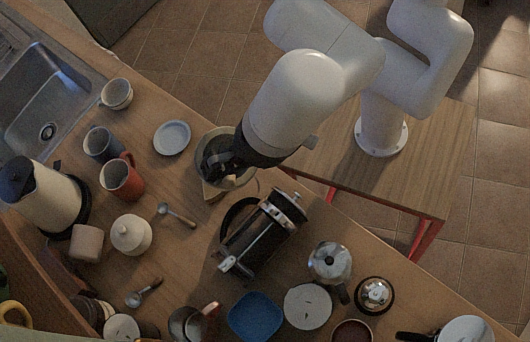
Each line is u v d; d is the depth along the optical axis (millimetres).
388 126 889
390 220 1822
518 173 1767
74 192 1039
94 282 1009
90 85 1298
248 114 508
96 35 2368
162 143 1104
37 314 532
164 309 953
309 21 447
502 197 1747
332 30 448
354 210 1871
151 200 1059
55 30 1390
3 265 571
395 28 709
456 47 643
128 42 2509
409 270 879
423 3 661
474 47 2043
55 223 1004
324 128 1051
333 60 445
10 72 1383
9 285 557
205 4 2495
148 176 1085
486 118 1893
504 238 1682
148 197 1064
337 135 1038
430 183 950
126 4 2402
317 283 868
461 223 1750
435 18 652
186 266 980
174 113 1139
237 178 687
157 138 1107
